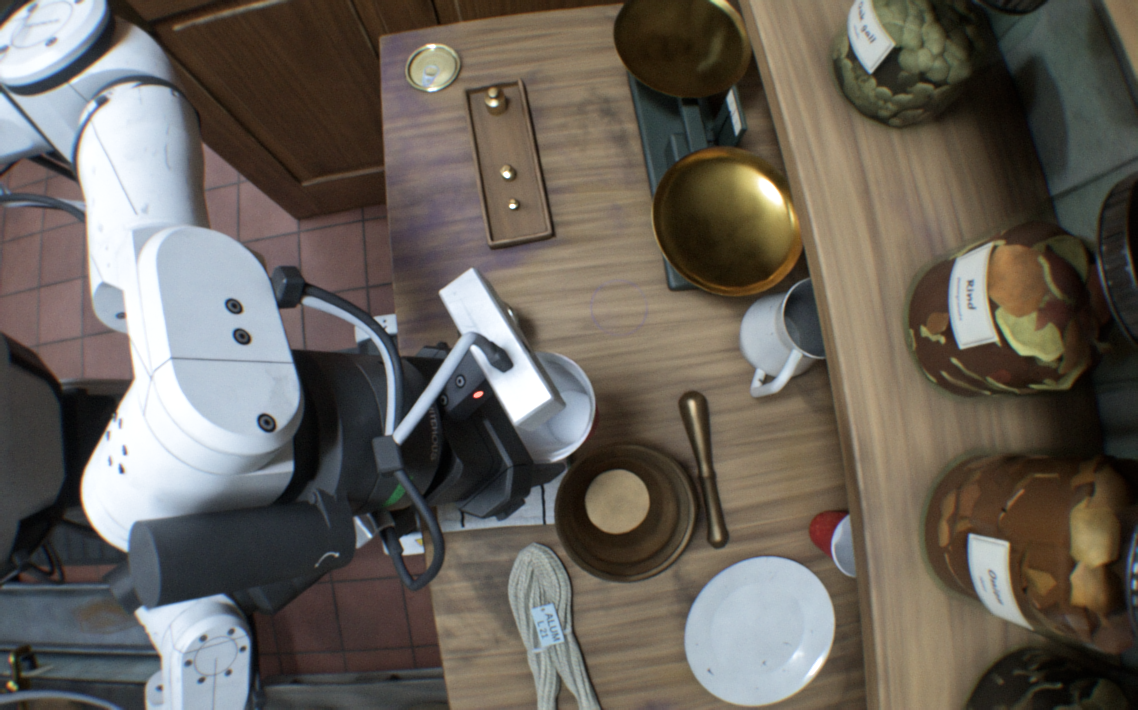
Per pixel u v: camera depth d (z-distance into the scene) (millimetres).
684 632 731
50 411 475
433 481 341
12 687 961
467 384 323
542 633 702
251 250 267
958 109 414
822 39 420
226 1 807
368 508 297
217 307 225
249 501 246
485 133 812
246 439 205
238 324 229
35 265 1679
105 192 254
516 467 365
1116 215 211
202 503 224
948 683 355
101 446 226
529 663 711
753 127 825
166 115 285
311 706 1414
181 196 271
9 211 1706
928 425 381
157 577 188
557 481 752
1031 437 379
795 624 727
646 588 739
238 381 215
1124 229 204
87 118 270
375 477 284
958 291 319
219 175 1717
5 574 361
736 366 778
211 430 196
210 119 1095
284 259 1680
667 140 797
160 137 276
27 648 1031
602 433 766
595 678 723
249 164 1313
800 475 759
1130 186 210
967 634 360
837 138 408
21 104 274
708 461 738
